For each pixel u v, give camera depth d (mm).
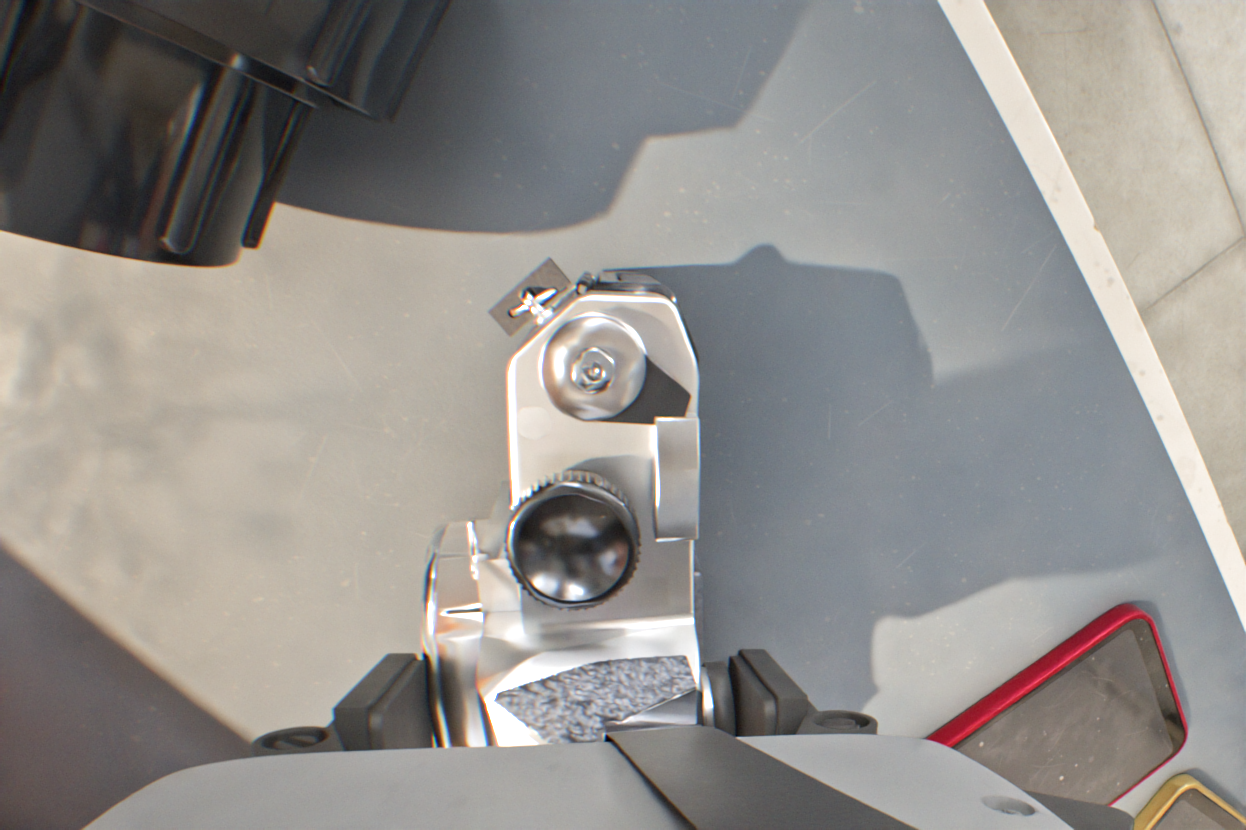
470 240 145
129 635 136
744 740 92
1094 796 308
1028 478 242
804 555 219
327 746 87
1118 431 249
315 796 56
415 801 57
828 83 164
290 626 158
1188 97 761
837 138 172
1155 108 752
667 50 145
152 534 132
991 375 221
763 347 188
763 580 217
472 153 136
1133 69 720
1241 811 382
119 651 136
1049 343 224
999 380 222
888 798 75
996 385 223
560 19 132
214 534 140
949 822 71
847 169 177
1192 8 712
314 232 127
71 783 138
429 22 99
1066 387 233
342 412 146
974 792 81
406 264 140
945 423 221
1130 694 292
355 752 72
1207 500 280
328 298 134
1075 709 282
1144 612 279
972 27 172
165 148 66
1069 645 274
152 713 145
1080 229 212
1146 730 305
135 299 112
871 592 235
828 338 195
